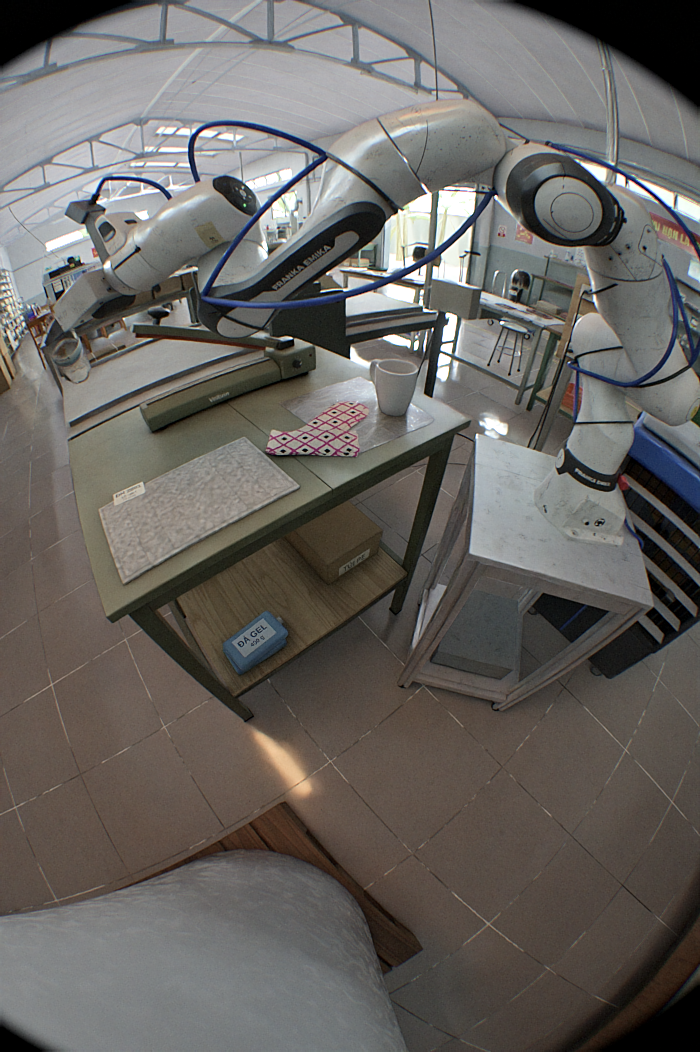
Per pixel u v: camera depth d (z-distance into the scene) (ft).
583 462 1.594
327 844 2.719
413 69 5.529
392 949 1.648
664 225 6.645
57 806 2.667
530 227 0.627
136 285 1.030
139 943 0.504
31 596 4.611
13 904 1.475
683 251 6.801
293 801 3.027
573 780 2.835
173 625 4.363
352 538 3.458
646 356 0.923
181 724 3.538
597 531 1.826
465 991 1.268
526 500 2.058
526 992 1.005
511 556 1.778
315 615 3.364
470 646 3.255
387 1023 0.394
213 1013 0.263
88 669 3.901
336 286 6.386
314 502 1.761
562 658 2.376
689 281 7.763
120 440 2.215
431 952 1.760
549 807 2.692
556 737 3.218
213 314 1.108
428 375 6.033
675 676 3.356
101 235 0.832
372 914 1.933
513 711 3.506
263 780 3.170
